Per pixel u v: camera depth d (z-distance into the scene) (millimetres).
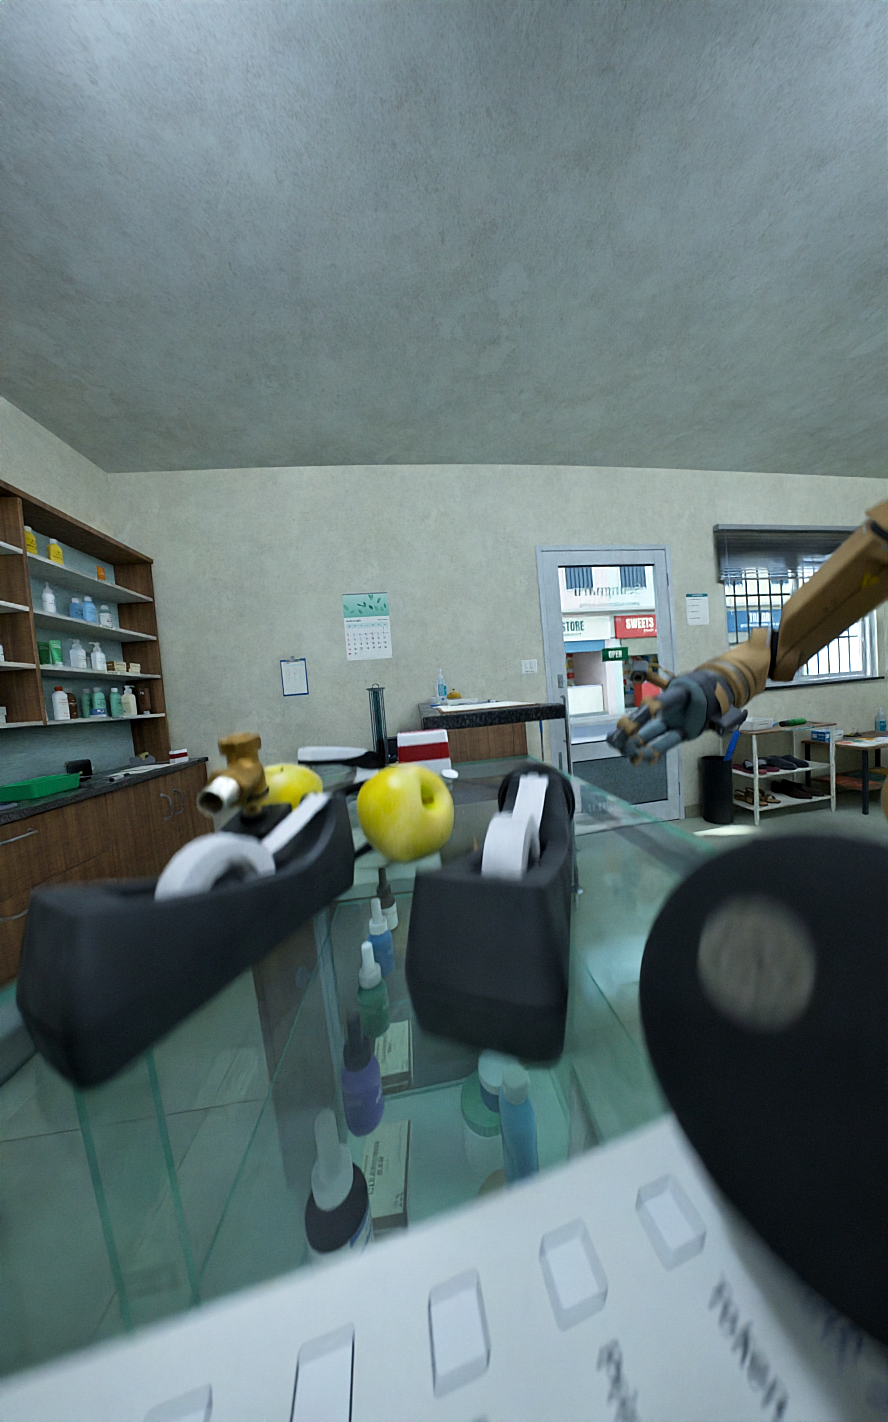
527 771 292
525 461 2399
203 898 155
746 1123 54
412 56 774
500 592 2448
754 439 2284
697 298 1375
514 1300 68
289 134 877
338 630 2317
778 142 943
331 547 2291
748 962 65
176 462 2074
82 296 1183
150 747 2147
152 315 1273
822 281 1322
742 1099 56
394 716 2386
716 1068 60
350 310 1337
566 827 228
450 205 1050
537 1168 358
